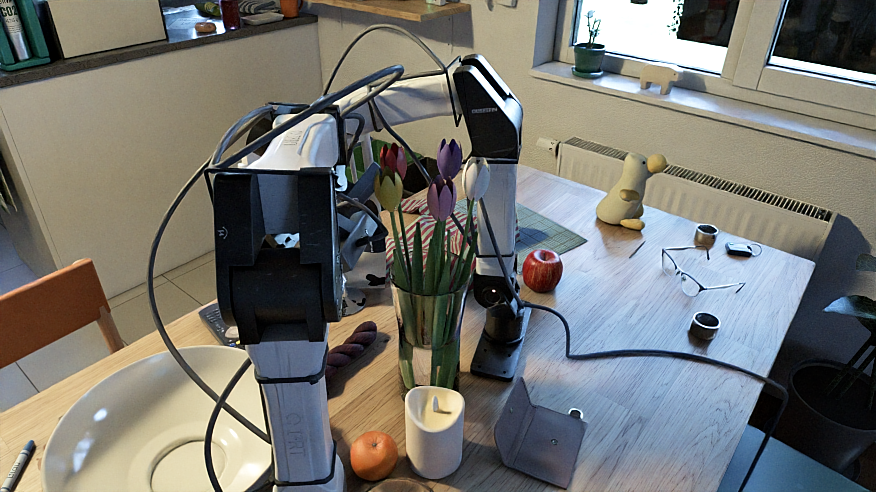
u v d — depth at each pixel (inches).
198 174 24.21
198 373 32.00
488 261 34.15
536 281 41.97
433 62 87.04
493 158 29.97
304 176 17.30
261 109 22.99
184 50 83.07
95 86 75.27
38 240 80.33
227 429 30.67
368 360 36.51
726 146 64.87
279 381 18.50
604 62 75.48
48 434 30.96
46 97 71.14
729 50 65.31
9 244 100.13
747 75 64.48
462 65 30.24
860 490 41.39
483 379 35.29
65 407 32.61
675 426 32.39
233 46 88.95
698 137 66.48
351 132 31.38
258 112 22.63
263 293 17.18
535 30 74.13
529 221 51.67
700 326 38.33
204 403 31.48
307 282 17.29
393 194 25.51
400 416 32.72
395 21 88.46
